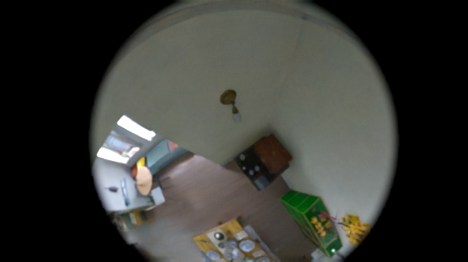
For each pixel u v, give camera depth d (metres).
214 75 0.427
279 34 0.336
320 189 1.008
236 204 1.977
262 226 1.771
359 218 0.398
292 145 1.224
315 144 0.826
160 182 1.960
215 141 1.072
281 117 1.135
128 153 1.555
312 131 0.790
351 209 0.523
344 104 0.398
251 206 1.956
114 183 0.963
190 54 0.270
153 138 1.794
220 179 2.175
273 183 2.122
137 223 1.068
